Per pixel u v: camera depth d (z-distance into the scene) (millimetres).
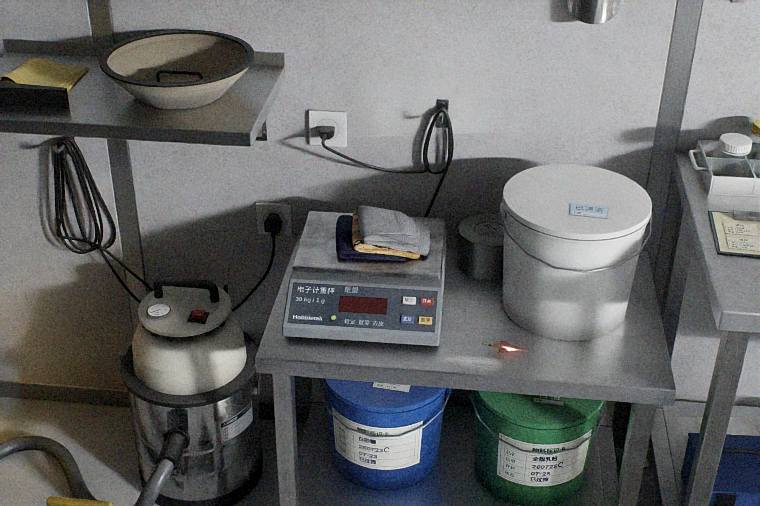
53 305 2640
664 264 2373
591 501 2334
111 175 2421
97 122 1970
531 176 2100
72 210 2482
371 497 2339
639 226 1947
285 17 2169
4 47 2280
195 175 2393
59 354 2723
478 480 2387
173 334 2248
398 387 2262
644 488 2551
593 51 2131
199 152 2360
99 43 2244
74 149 2390
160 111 2015
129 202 2451
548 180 2086
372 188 2357
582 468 2309
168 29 2213
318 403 2616
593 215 1964
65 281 2595
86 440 2682
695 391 2549
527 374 1969
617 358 2013
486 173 2304
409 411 2219
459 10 2119
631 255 1987
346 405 2237
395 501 2329
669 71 2134
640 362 2003
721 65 2116
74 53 2261
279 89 2176
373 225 2130
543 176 2101
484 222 2286
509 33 2132
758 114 2161
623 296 2045
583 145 2243
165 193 2428
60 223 2492
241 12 2175
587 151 2249
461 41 2153
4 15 2240
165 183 2413
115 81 1976
